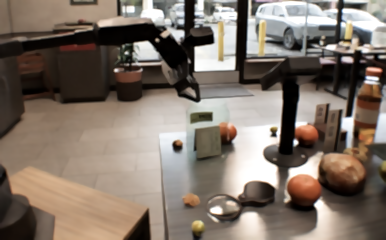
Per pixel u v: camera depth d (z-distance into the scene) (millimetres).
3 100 2700
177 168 631
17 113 2991
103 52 3879
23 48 469
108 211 665
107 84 4132
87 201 699
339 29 4896
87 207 676
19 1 3864
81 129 2959
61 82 3676
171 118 3287
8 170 2138
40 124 3073
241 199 501
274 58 4808
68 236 580
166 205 506
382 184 552
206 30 576
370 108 726
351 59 4681
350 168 528
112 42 525
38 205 675
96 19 4123
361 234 424
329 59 4829
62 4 3984
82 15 4073
